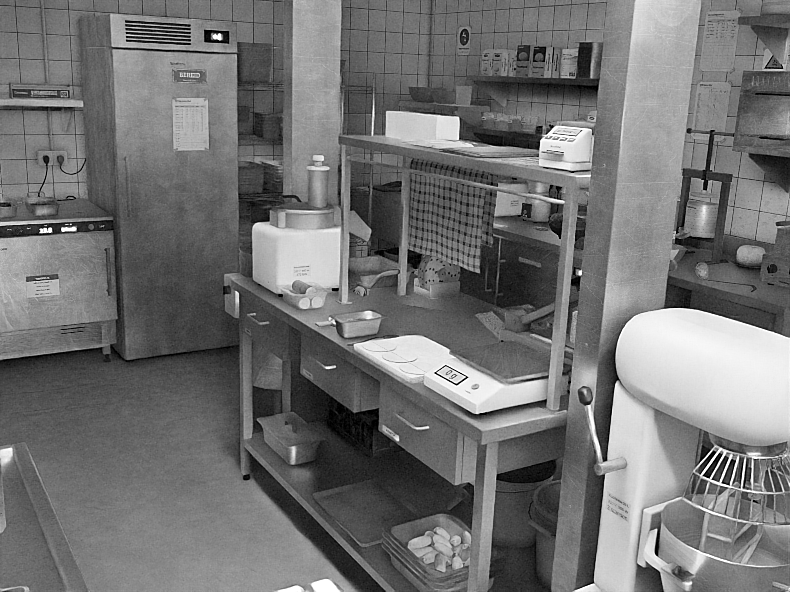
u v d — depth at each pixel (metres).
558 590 2.329
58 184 5.375
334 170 3.642
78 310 4.866
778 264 3.682
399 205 5.823
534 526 2.593
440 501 3.180
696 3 1.997
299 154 3.539
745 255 4.093
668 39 1.977
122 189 4.788
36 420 4.247
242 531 3.300
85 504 3.457
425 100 6.316
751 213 4.283
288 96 3.493
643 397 1.981
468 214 2.893
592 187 2.067
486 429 2.100
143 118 4.757
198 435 4.146
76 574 1.408
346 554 3.170
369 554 2.811
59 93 5.116
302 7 3.396
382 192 6.253
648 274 2.131
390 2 6.284
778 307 3.422
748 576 1.803
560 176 2.101
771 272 3.693
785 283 3.662
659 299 2.175
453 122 2.871
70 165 5.386
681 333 1.890
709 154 4.155
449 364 2.351
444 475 2.272
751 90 3.849
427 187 3.083
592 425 2.051
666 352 1.895
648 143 2.022
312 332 2.874
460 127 6.310
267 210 5.792
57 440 4.031
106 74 4.736
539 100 5.543
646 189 2.056
